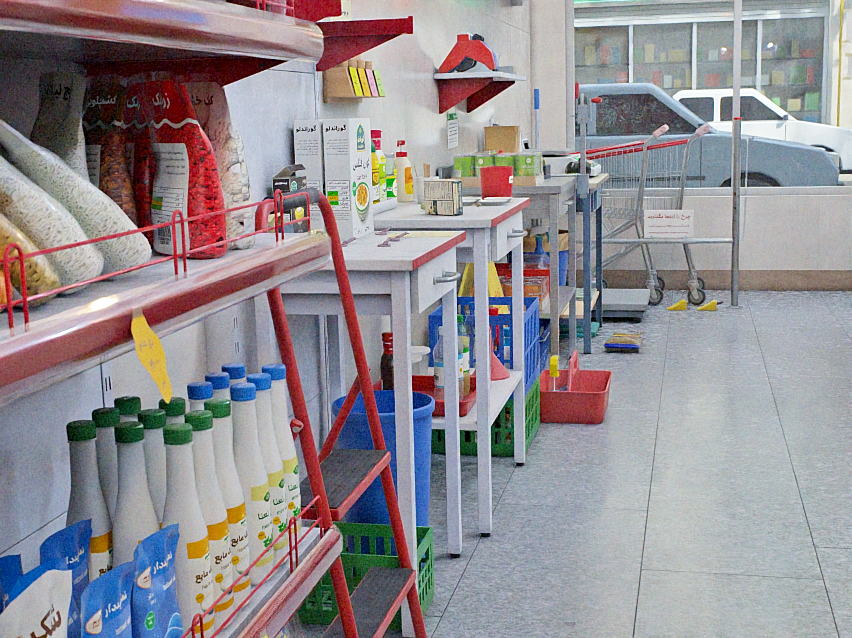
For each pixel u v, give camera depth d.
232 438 1.662
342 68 3.104
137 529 1.389
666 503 3.296
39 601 1.068
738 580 2.750
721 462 3.660
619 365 5.075
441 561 2.914
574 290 5.125
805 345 5.389
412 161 4.129
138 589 1.264
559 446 3.881
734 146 6.292
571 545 2.998
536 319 4.004
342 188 2.672
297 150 2.680
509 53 6.263
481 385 3.002
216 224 1.441
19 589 1.172
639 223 7.100
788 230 6.922
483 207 3.256
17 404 1.618
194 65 1.740
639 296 6.234
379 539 2.735
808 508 3.225
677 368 4.987
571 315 5.191
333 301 2.427
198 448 1.430
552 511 3.256
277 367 1.687
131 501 1.389
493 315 4.034
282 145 2.648
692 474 3.549
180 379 2.273
